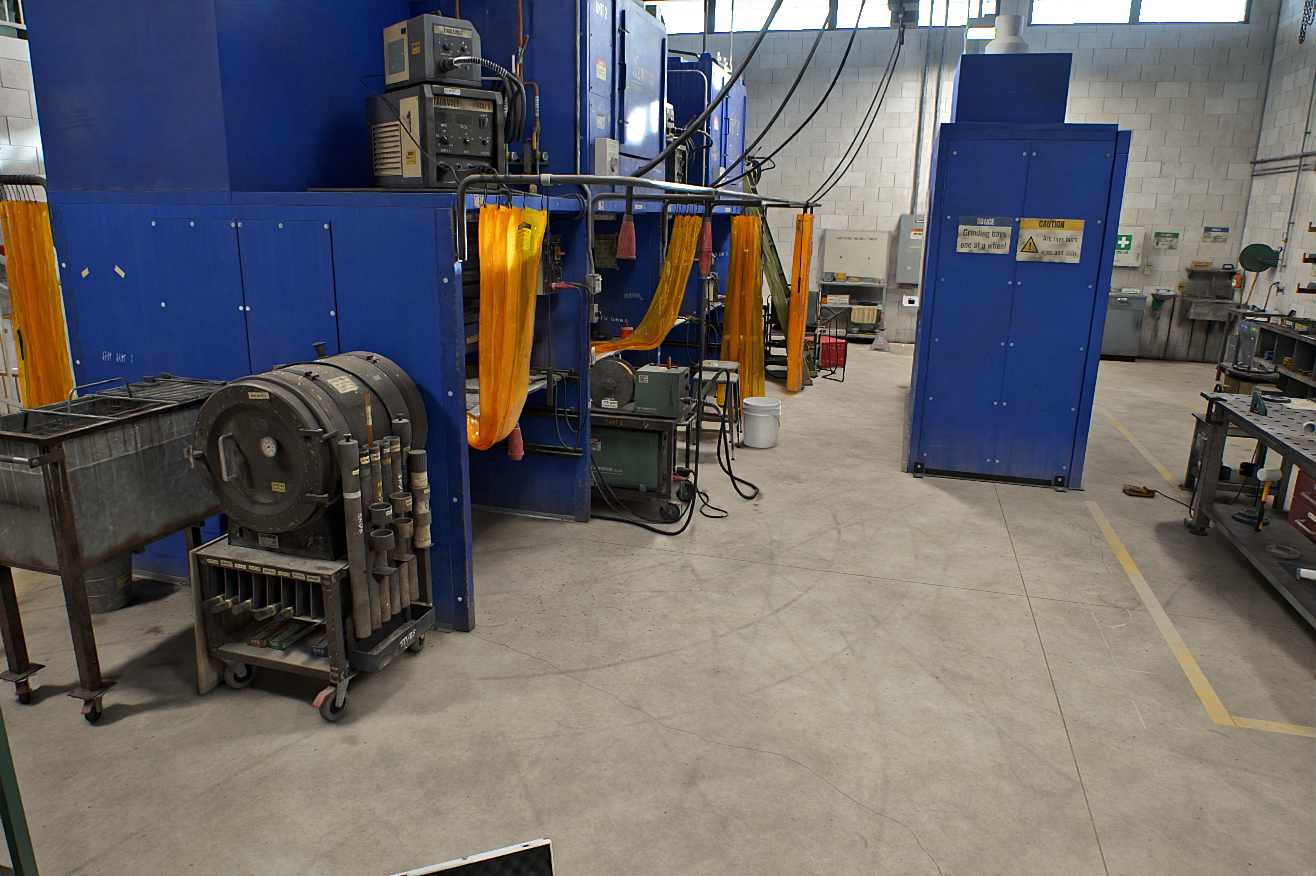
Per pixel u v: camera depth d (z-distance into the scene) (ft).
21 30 22.060
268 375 9.588
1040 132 17.971
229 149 11.550
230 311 12.100
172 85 11.502
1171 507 18.371
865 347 39.855
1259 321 31.263
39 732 9.679
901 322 41.160
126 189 12.130
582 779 9.194
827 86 39.502
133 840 8.075
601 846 8.216
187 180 11.801
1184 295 37.278
